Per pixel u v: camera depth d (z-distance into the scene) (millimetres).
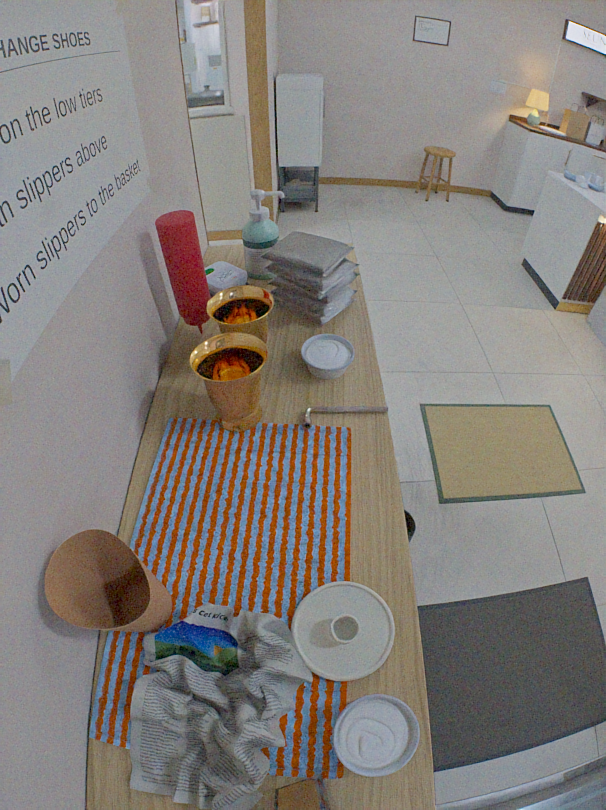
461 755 833
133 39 322
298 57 2514
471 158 3246
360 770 232
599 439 1585
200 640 306
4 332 223
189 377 542
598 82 2378
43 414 274
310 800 201
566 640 1035
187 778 227
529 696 930
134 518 403
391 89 2747
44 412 276
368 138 3139
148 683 273
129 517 404
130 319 443
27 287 244
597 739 797
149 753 246
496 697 942
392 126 3036
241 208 2493
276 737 252
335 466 449
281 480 437
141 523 396
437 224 2962
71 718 240
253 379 426
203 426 483
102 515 365
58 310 291
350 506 417
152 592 281
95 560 294
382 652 314
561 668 976
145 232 468
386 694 296
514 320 2136
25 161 213
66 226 286
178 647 308
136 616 327
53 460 286
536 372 1858
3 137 182
